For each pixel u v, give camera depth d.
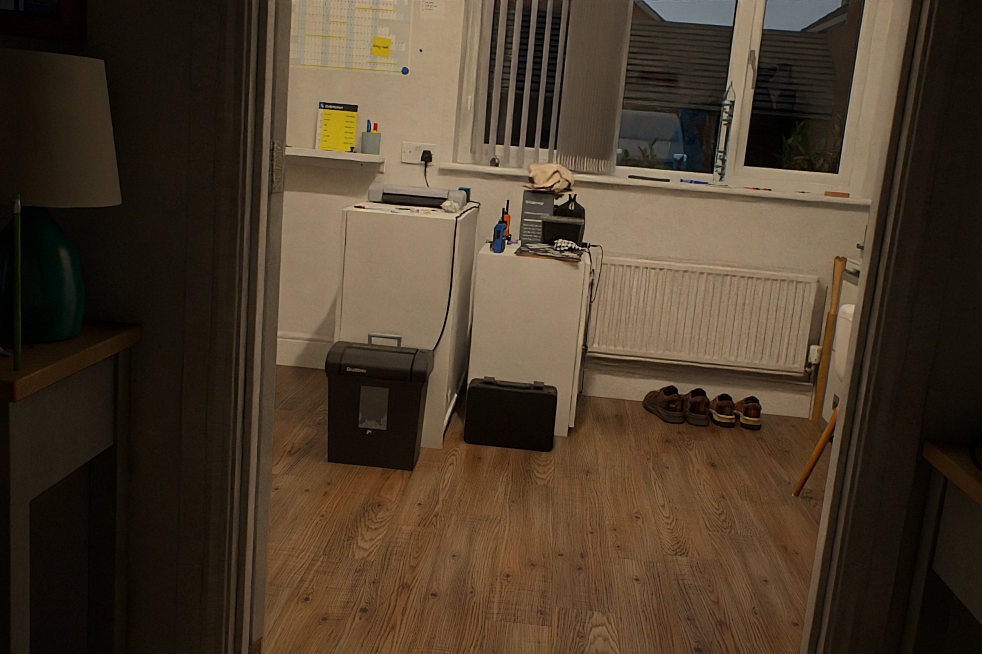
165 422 1.380
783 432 3.988
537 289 3.585
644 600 2.413
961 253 1.259
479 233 4.209
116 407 1.314
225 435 1.368
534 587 2.431
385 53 4.098
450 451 3.397
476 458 3.348
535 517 2.876
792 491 3.294
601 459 3.452
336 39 4.102
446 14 4.052
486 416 3.470
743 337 4.135
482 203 4.185
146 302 1.349
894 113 1.260
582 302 3.583
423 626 2.196
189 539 1.394
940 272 1.251
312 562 2.463
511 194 4.169
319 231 4.258
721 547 2.777
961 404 1.295
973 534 1.166
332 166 4.190
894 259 1.260
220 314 1.332
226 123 1.283
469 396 3.461
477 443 3.491
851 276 3.887
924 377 1.277
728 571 2.622
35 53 1.094
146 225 1.329
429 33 4.071
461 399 4.062
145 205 1.324
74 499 1.412
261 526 1.534
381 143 4.168
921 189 1.236
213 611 1.417
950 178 1.229
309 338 4.335
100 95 1.163
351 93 4.139
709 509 3.062
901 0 4.003
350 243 3.304
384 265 3.309
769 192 4.058
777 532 2.924
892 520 1.315
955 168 1.226
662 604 2.401
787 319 4.108
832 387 3.989
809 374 4.158
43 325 1.177
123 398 1.327
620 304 4.140
